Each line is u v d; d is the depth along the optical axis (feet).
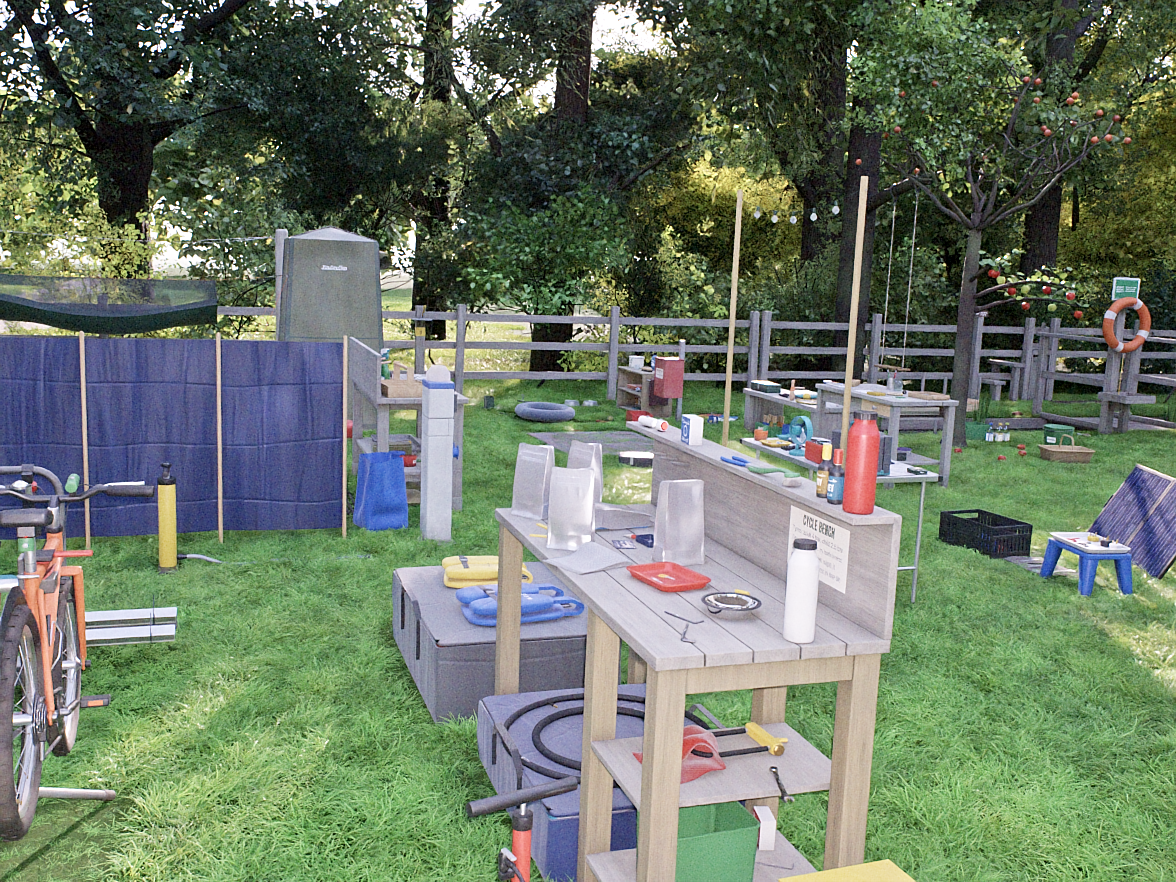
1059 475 31.942
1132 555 22.427
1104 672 16.012
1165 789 12.581
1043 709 14.630
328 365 21.488
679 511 10.629
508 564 12.614
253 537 21.836
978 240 35.701
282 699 13.954
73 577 10.324
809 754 9.637
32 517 8.422
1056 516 26.640
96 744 12.658
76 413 20.199
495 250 46.976
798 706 14.407
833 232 54.826
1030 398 51.605
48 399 20.031
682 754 9.218
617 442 35.277
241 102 49.213
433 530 21.895
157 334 43.357
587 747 9.806
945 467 29.512
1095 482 31.151
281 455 21.541
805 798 11.797
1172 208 64.211
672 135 49.230
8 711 7.400
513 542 12.589
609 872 9.618
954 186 57.914
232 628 16.633
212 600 17.770
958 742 13.330
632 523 12.090
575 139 47.586
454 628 13.963
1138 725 14.250
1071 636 17.907
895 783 12.330
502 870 7.595
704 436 36.887
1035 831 11.559
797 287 50.185
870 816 11.631
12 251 40.296
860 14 41.278
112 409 20.378
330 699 13.829
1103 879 10.529
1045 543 23.941
